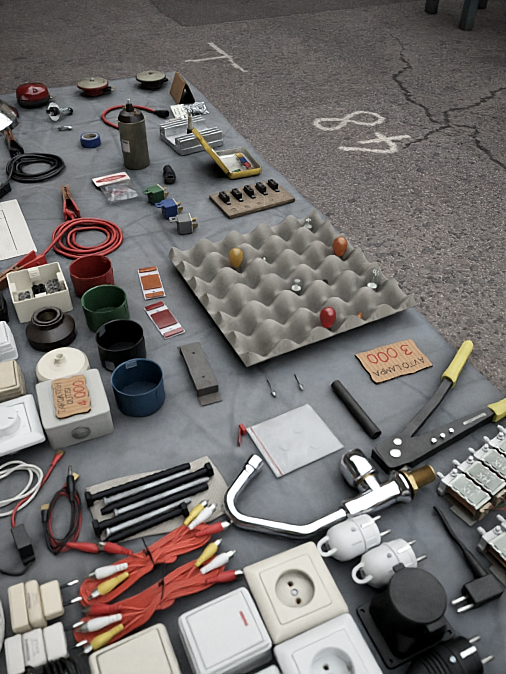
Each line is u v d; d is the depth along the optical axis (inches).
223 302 37.01
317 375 33.64
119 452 29.59
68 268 40.80
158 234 43.99
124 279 39.98
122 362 32.98
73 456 29.36
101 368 33.85
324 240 42.72
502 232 44.97
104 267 39.43
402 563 22.84
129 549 25.82
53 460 28.88
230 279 38.10
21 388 31.51
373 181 50.58
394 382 33.30
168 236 43.81
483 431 30.83
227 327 35.04
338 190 49.37
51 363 32.72
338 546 24.65
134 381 32.89
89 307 36.75
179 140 52.92
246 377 33.46
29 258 40.82
